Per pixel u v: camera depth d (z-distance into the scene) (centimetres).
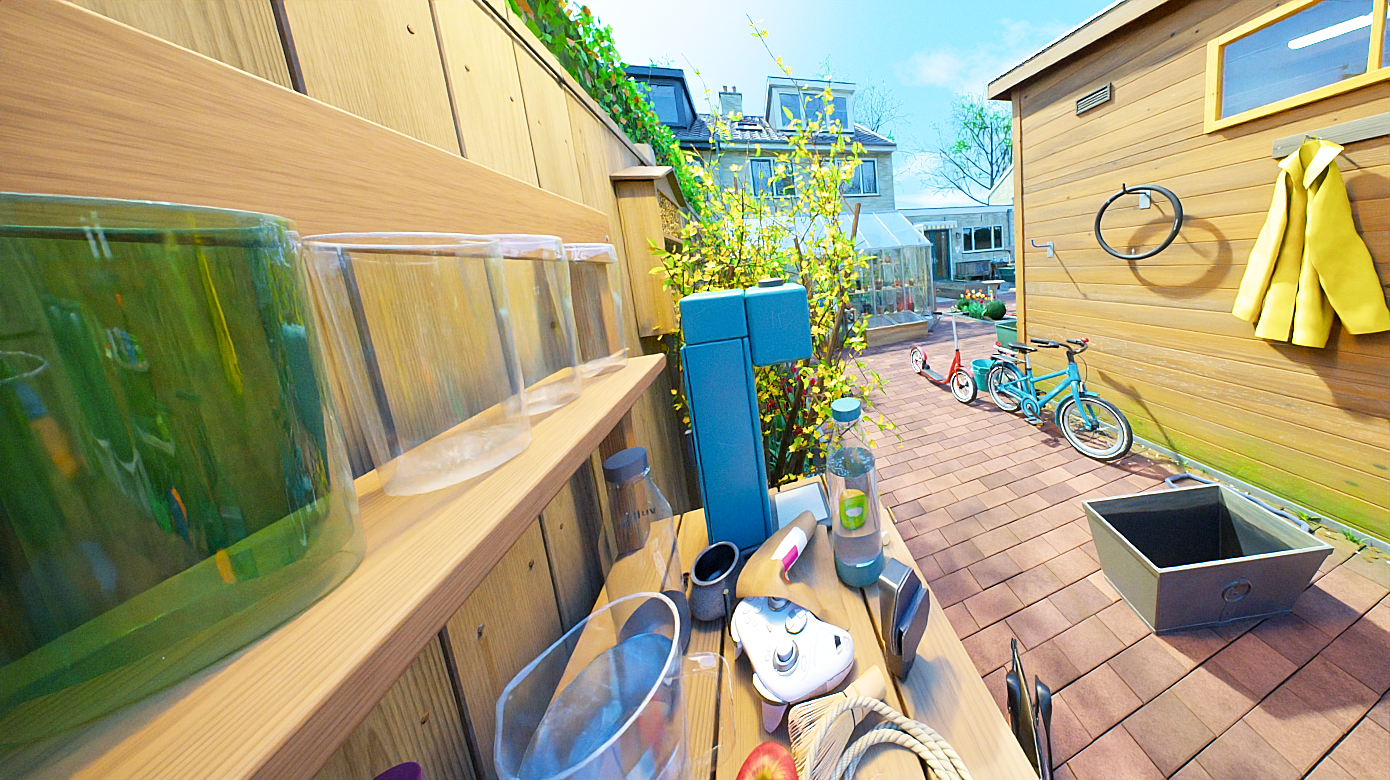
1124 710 90.4
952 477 189.8
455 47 39.7
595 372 37.3
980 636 110.5
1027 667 101.4
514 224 33.2
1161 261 184.1
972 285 864.5
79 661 10.0
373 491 17.6
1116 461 191.8
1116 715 89.5
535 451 20.4
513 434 23.1
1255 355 153.4
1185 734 85.0
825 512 60.8
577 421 24.4
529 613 40.7
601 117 82.0
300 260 23.6
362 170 20.2
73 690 9.2
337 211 18.8
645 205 87.6
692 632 44.3
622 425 56.2
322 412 23.8
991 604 120.2
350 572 12.4
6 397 13.9
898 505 172.7
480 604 34.4
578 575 51.3
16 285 14.4
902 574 37.5
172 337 18.1
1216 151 158.1
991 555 139.6
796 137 122.3
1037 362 274.1
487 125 43.4
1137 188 182.3
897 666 37.1
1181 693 92.7
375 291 28.2
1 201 10.3
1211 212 162.2
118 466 16.1
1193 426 178.8
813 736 31.3
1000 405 264.2
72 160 11.4
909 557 52.5
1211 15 154.5
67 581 14.7
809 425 121.3
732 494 53.2
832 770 30.1
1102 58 201.0
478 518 14.8
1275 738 83.1
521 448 21.0
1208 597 103.1
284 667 9.3
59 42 11.4
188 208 13.7
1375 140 118.7
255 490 20.3
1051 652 104.6
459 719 30.8
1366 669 94.2
